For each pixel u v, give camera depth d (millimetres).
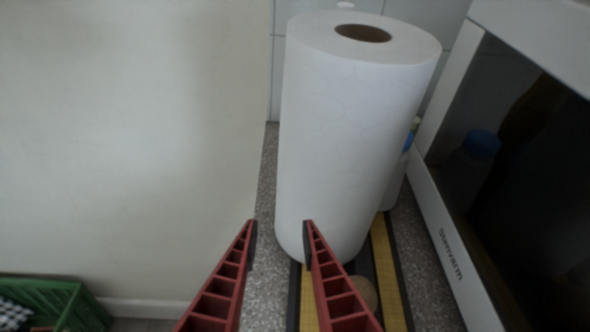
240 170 627
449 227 320
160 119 543
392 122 207
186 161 611
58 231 774
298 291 306
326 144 220
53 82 495
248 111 532
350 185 242
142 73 484
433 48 203
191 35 445
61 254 848
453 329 293
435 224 348
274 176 435
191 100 518
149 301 1036
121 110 531
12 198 689
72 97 513
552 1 210
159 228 762
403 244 365
